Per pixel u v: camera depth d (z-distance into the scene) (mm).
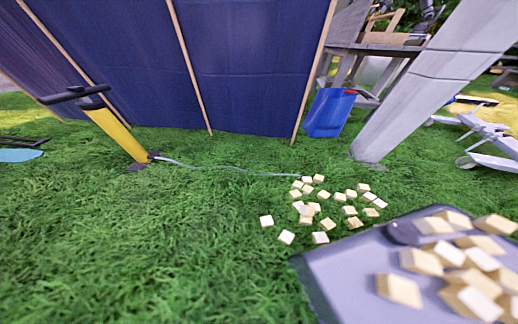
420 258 359
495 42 508
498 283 334
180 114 1156
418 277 366
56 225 644
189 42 791
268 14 668
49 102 545
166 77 939
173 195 772
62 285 496
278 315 454
